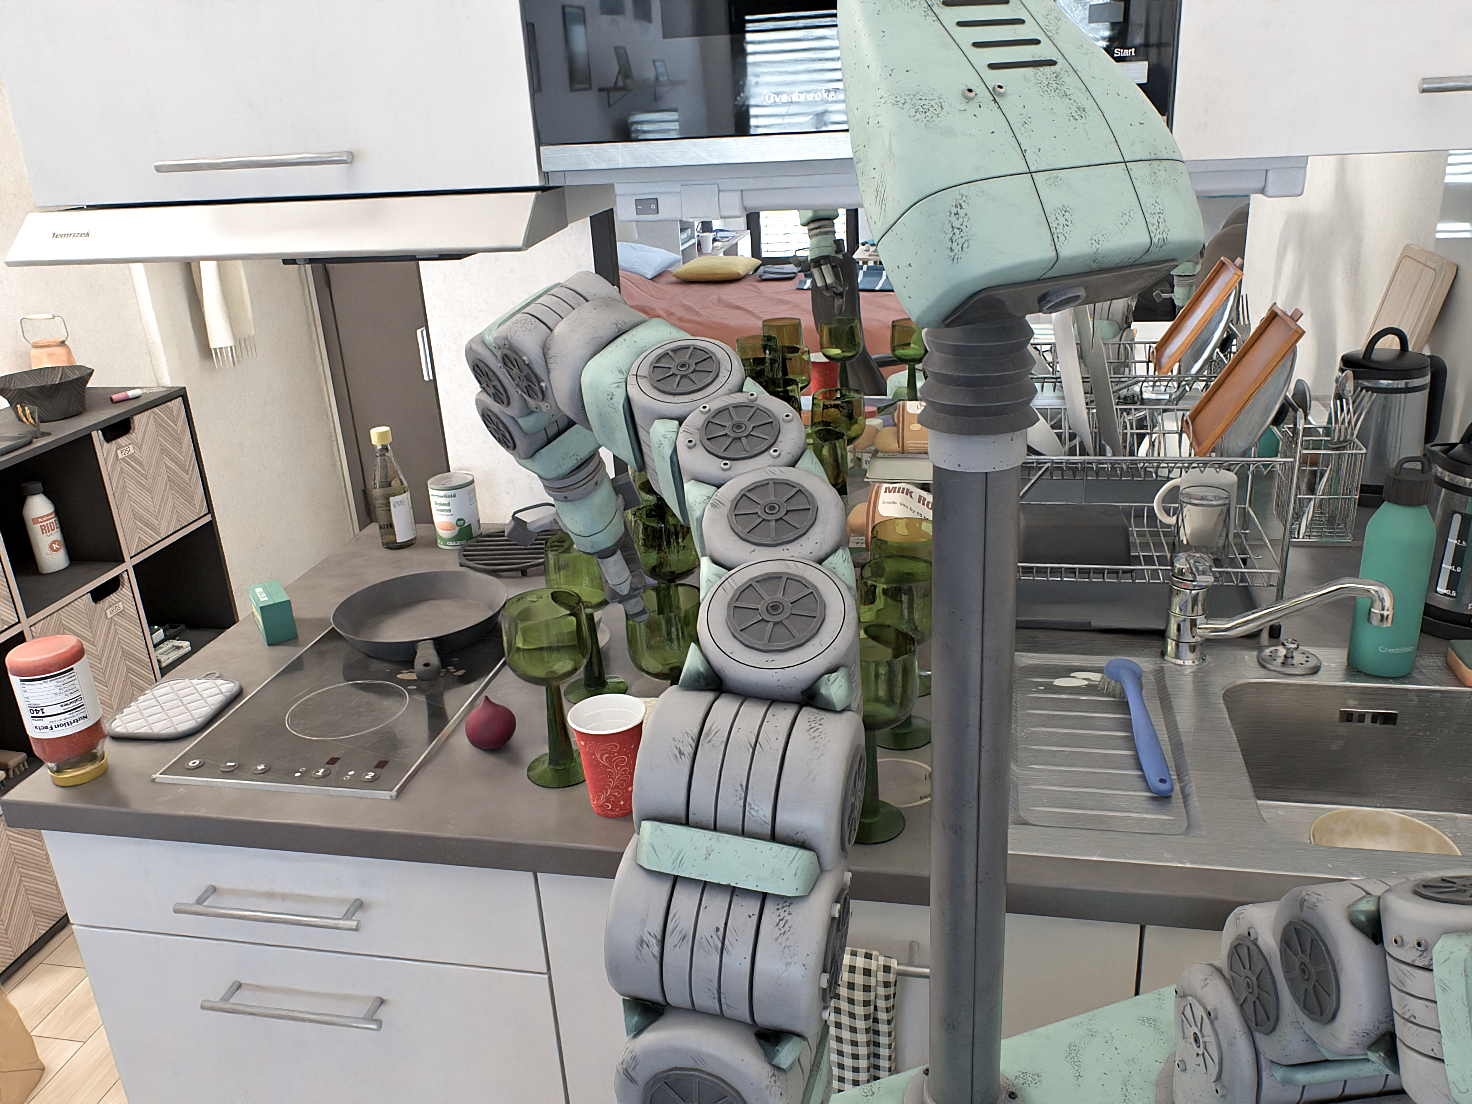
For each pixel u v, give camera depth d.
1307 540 1.484
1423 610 1.399
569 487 1.081
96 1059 2.206
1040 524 1.593
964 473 0.702
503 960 1.306
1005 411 0.683
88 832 1.335
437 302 1.956
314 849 1.275
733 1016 0.614
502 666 1.575
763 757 0.612
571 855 1.207
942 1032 0.867
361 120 1.233
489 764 1.354
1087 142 0.603
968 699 0.756
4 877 2.395
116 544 2.692
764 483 0.725
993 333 0.667
